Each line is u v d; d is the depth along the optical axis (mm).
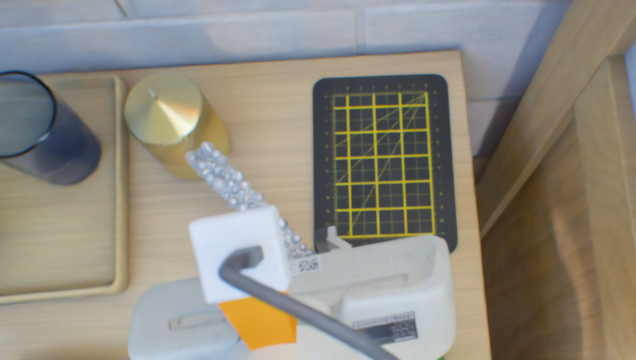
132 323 352
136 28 536
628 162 376
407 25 555
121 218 529
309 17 534
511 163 665
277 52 588
